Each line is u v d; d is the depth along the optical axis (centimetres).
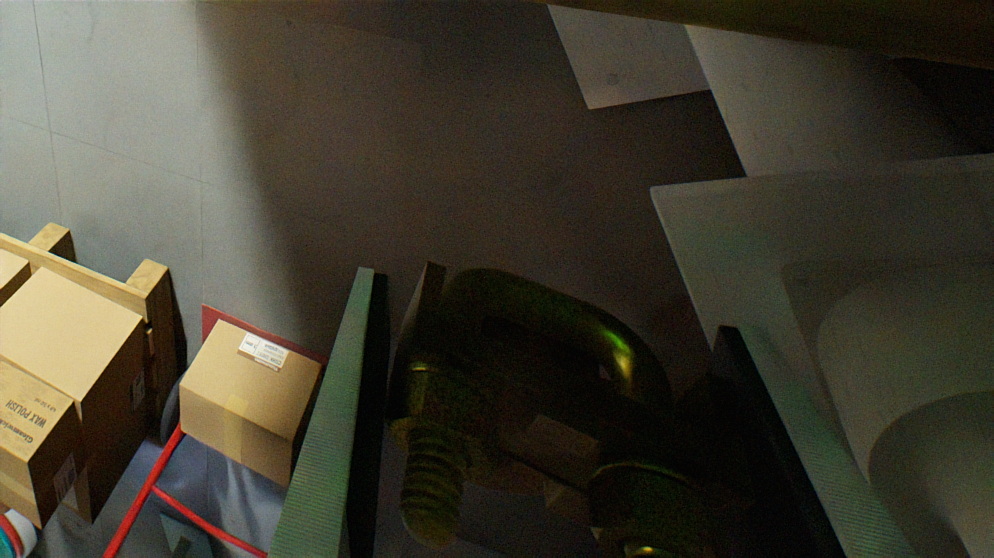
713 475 6.6
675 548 6.5
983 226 29.1
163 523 227.0
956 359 26.4
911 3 19.1
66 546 276.2
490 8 110.8
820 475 6.1
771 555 6.5
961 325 27.2
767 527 6.6
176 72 151.1
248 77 141.3
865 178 30.6
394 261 139.4
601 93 105.6
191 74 149.0
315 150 139.4
